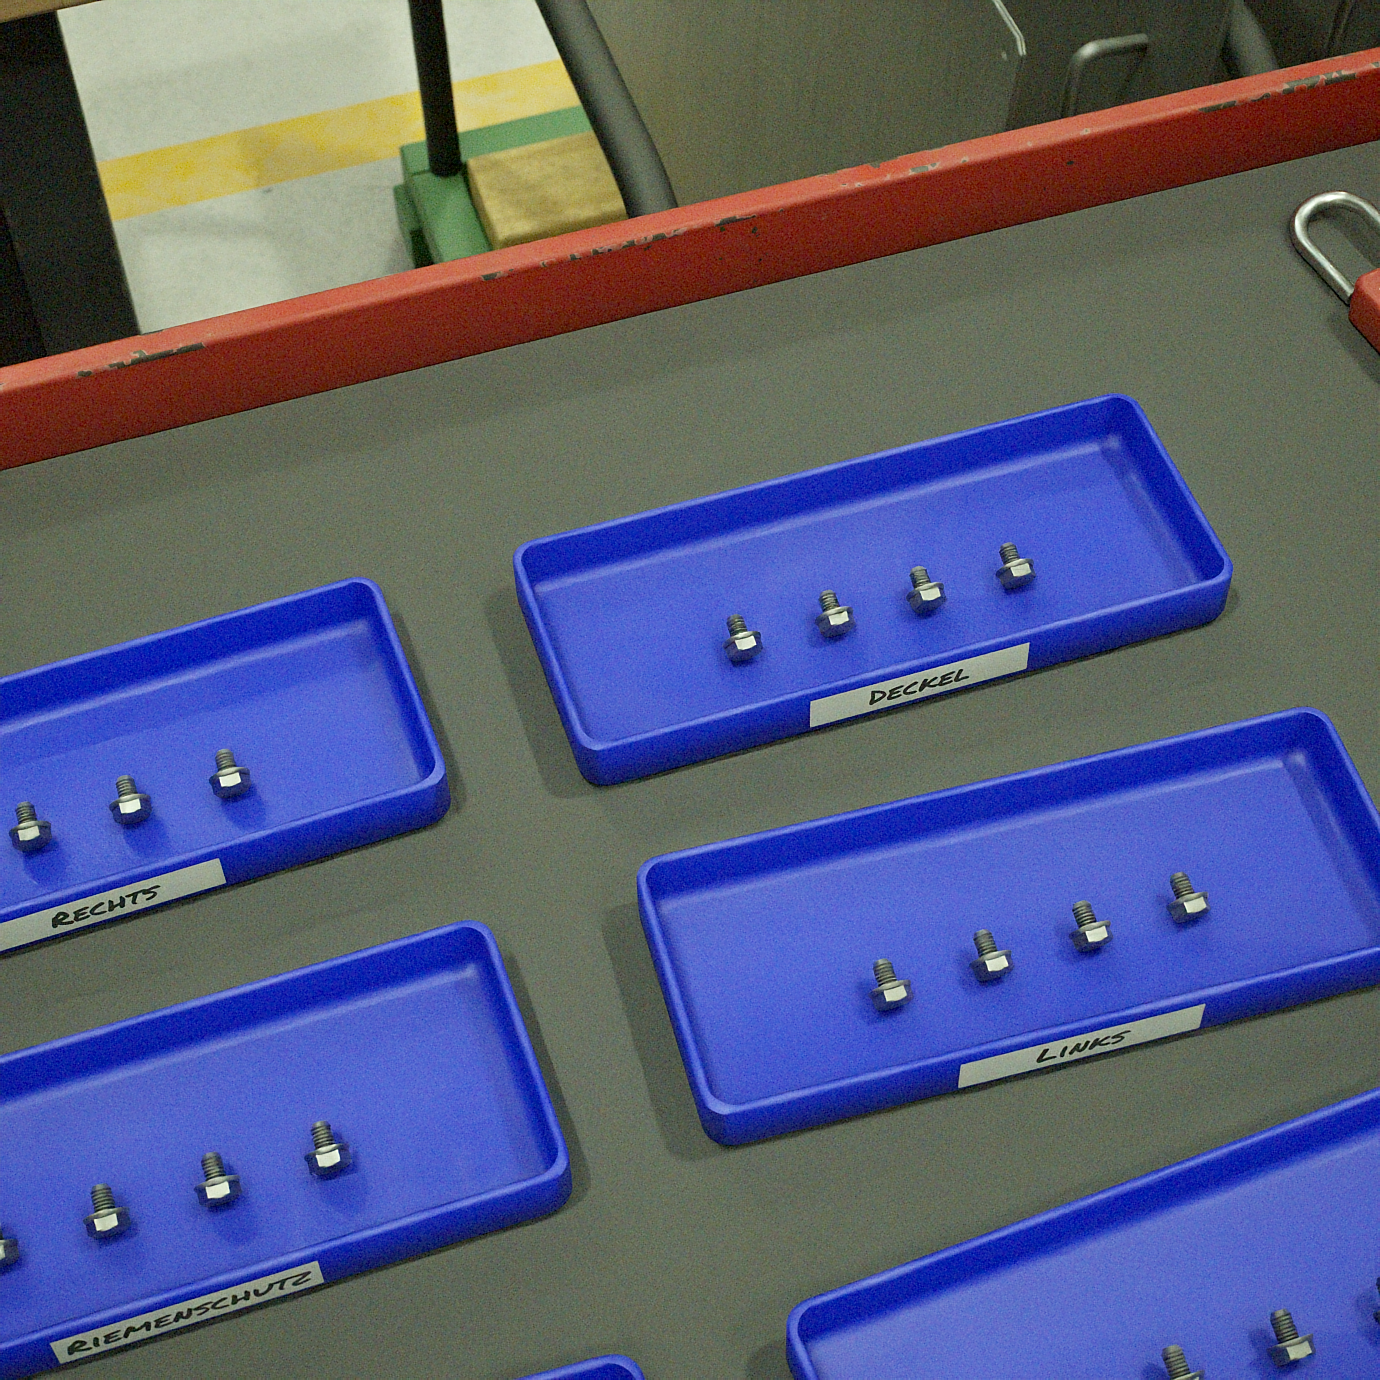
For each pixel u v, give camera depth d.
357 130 2.236
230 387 0.858
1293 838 0.750
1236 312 0.886
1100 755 0.746
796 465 0.847
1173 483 0.813
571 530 0.803
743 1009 0.719
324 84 2.276
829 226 0.888
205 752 0.777
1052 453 0.842
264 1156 0.694
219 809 0.764
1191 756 0.756
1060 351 0.876
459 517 0.836
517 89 2.265
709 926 0.736
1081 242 0.909
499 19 2.326
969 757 0.774
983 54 1.260
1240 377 0.867
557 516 0.836
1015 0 1.623
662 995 0.726
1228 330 0.881
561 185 1.994
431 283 0.853
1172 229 0.912
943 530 0.825
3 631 0.812
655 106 1.849
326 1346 0.664
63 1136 0.699
